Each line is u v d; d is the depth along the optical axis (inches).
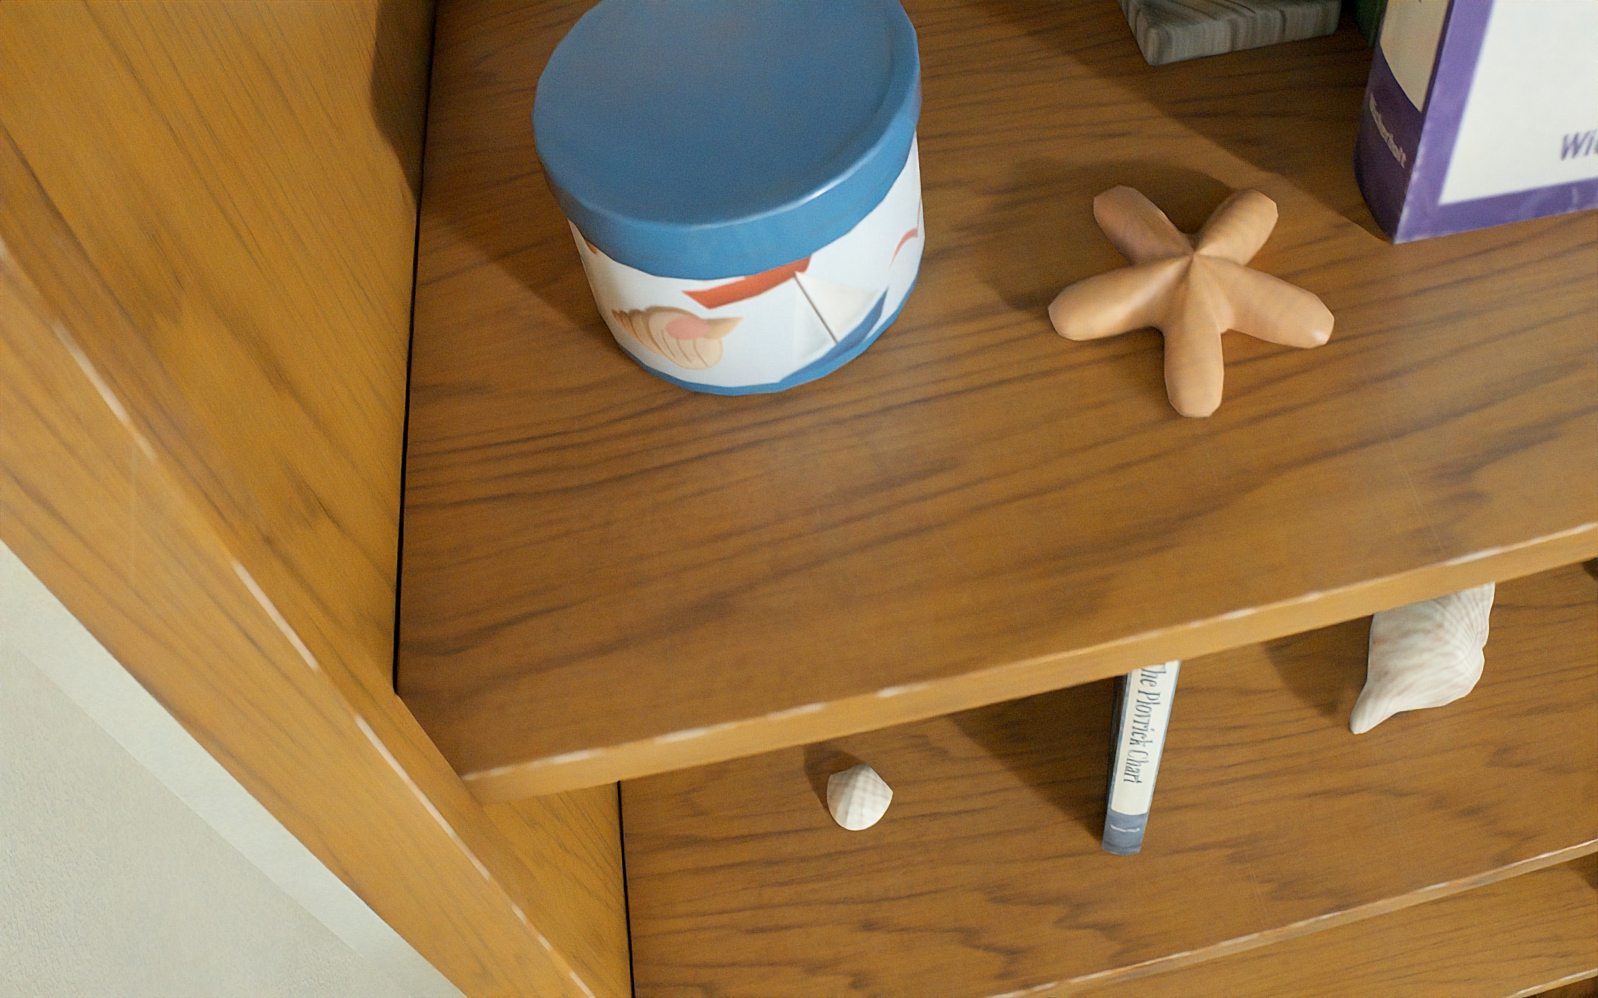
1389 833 22.86
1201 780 23.99
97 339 7.75
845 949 23.31
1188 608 13.50
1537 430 13.97
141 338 8.33
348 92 16.17
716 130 14.29
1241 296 14.99
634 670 14.05
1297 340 14.91
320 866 48.69
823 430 15.38
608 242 14.20
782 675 13.77
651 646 14.18
